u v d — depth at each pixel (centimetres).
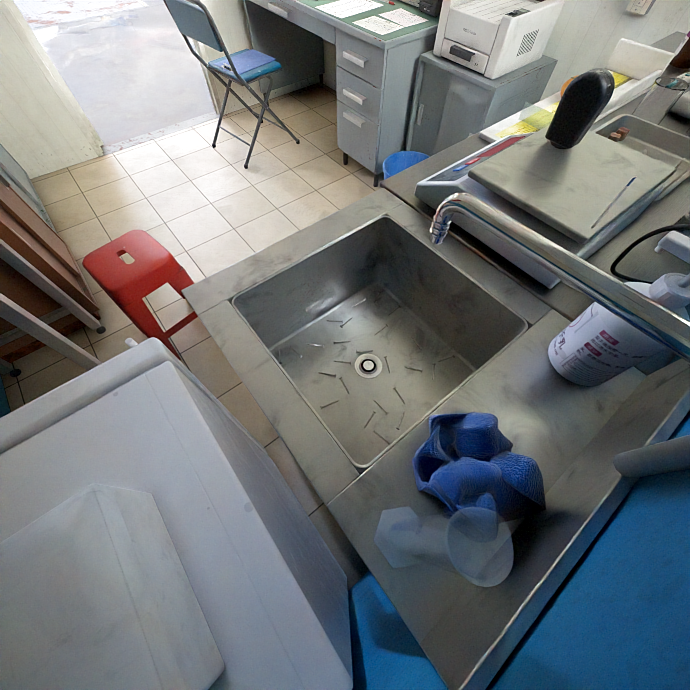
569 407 45.2
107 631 24.8
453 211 28.9
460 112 155.7
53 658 24.1
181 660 26.5
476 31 134.9
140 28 352.2
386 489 39.7
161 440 42.8
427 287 68.6
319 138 240.1
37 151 205.8
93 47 324.7
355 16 159.3
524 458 36.6
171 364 48.9
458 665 24.7
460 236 63.1
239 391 136.6
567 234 48.3
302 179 214.0
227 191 207.1
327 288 71.6
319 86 283.8
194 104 266.1
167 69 300.0
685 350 20.1
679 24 120.6
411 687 30.4
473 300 59.7
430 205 65.3
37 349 146.5
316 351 73.1
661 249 33.4
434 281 65.7
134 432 43.3
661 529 22.9
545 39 143.8
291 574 35.6
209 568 35.7
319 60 265.1
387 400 67.1
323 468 41.0
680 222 62.9
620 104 88.1
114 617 25.3
